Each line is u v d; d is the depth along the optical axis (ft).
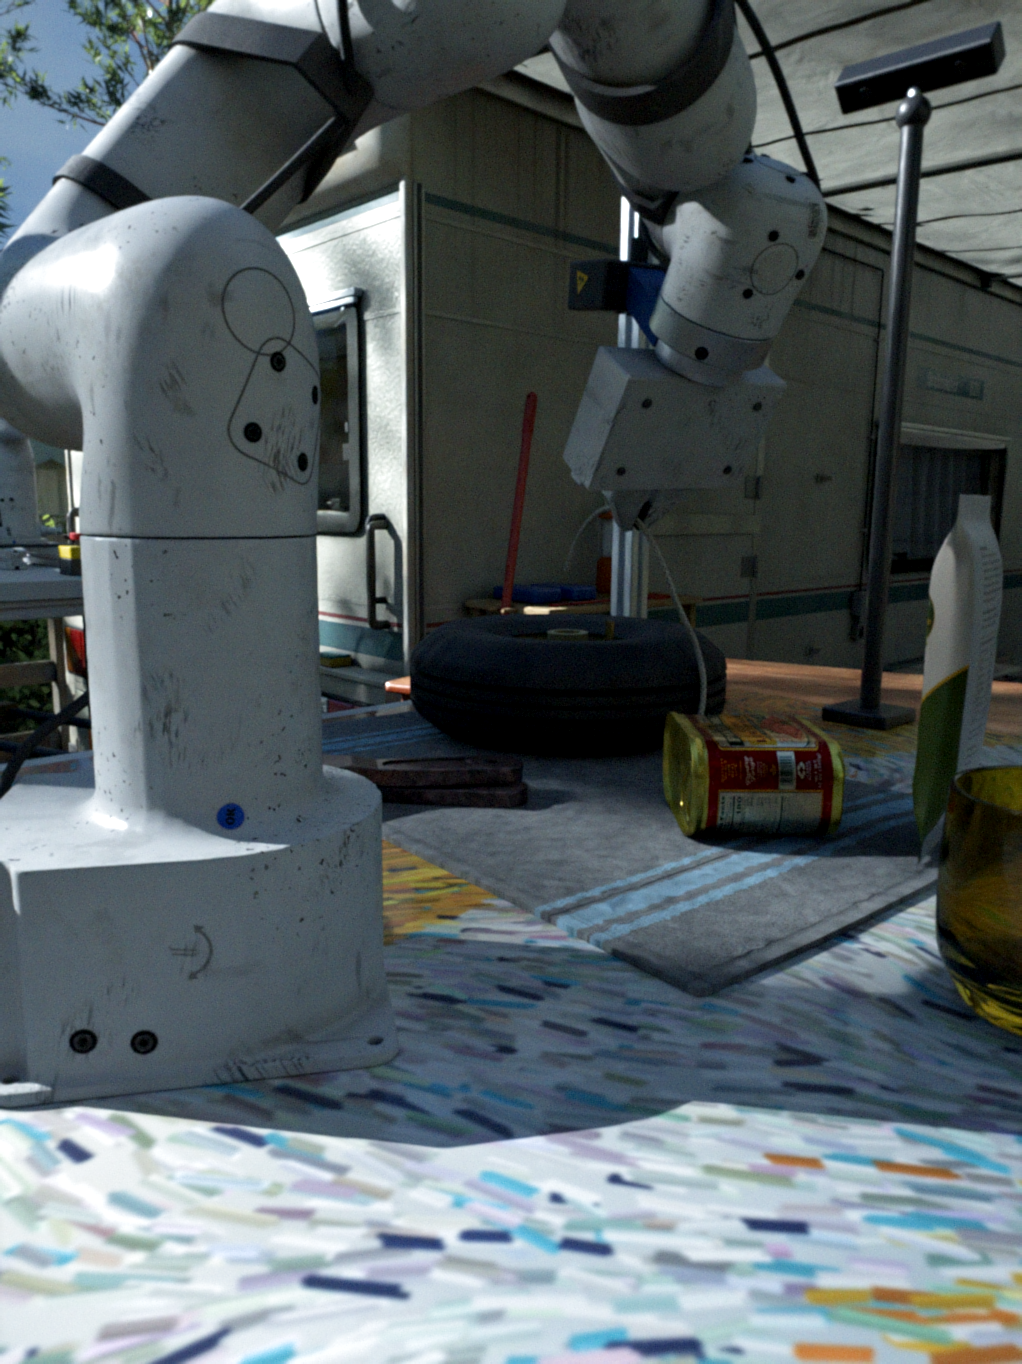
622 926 1.398
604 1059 1.082
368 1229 0.824
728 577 10.407
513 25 1.240
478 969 1.290
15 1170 0.892
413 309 7.203
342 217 7.643
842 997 1.226
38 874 0.959
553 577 8.607
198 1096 1.006
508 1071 1.057
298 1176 0.888
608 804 1.974
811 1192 0.875
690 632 2.321
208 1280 0.768
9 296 1.121
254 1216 0.838
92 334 0.985
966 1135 0.957
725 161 1.638
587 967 1.299
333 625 8.379
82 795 1.203
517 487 7.374
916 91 2.548
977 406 14.118
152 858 0.993
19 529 6.833
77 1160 0.906
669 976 1.253
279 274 1.015
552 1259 0.793
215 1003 1.021
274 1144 0.932
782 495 10.934
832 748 1.731
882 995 1.232
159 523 0.999
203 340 0.969
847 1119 0.980
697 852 1.703
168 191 1.353
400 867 1.650
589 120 1.732
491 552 8.069
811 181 1.809
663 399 1.994
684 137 1.589
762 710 2.978
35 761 2.336
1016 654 16.466
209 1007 1.020
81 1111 0.979
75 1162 0.904
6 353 1.137
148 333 0.960
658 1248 0.807
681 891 1.529
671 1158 0.919
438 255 7.312
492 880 1.565
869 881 1.579
